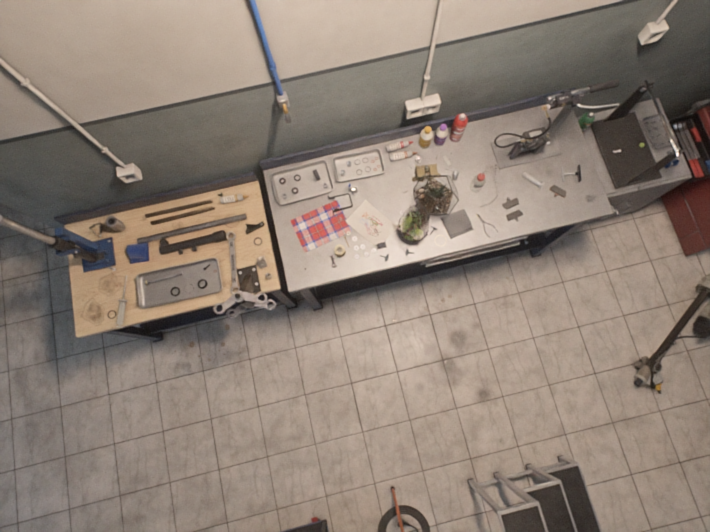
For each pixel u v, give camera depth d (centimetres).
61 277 320.2
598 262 316.2
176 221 243.4
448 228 229.0
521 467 288.2
